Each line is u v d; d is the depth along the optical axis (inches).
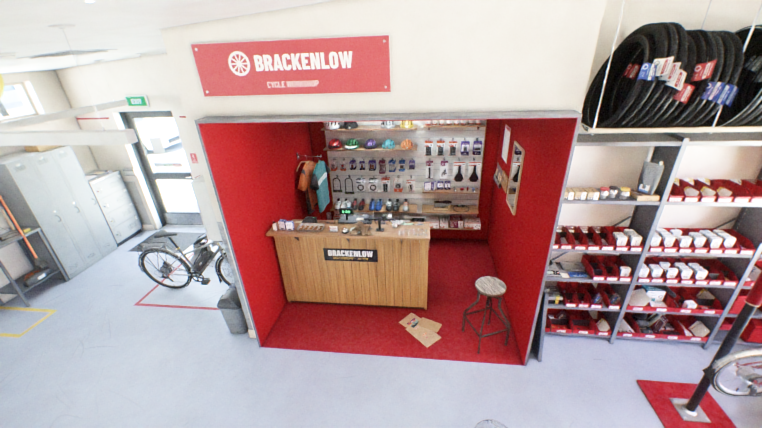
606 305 139.39
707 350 140.75
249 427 119.46
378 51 95.85
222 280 181.37
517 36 90.92
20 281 188.49
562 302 142.49
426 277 158.81
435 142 199.27
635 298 139.02
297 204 189.67
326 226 155.64
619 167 125.39
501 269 181.34
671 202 115.55
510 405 122.93
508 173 170.40
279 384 134.31
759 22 101.44
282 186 169.52
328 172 201.76
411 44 94.78
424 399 126.28
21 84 196.22
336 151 209.04
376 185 210.88
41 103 202.32
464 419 119.03
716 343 139.77
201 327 163.79
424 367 138.72
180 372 141.17
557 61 92.47
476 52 93.78
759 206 119.56
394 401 126.04
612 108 109.23
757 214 120.22
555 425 115.98
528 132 137.82
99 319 171.55
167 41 102.14
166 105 211.23
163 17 82.67
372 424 118.72
